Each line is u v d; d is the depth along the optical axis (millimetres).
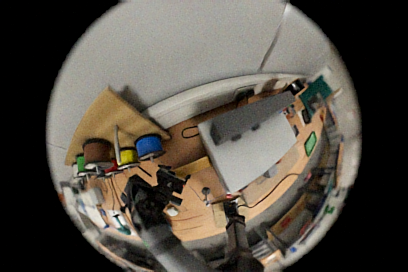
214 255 637
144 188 171
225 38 156
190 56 193
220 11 65
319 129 482
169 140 467
